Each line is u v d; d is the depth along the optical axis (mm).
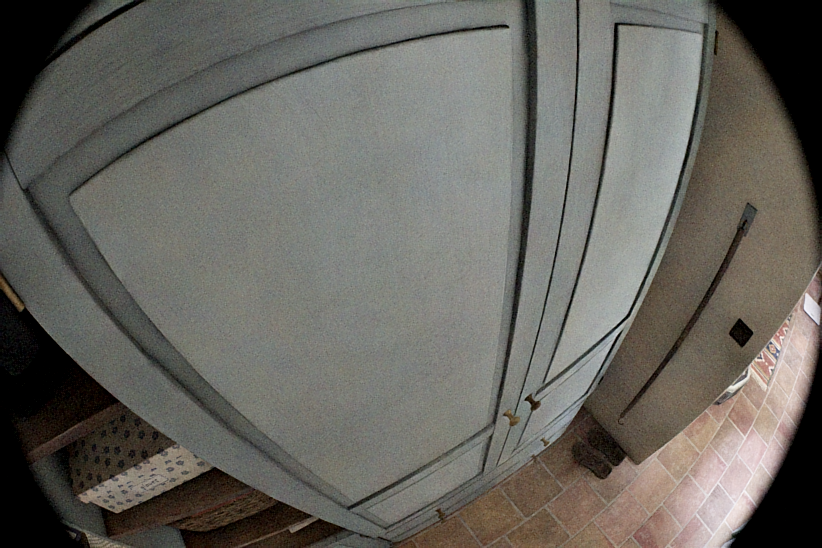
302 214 277
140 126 177
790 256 602
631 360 1478
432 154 304
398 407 547
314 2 179
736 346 896
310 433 471
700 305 970
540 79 303
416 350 473
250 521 755
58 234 175
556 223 460
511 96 305
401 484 816
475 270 434
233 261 268
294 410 421
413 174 308
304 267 308
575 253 541
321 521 1005
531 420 1098
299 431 454
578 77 324
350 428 515
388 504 909
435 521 1569
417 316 430
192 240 239
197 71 171
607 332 993
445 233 371
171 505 500
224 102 197
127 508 480
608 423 1820
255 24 171
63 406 293
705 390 1088
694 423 1726
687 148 607
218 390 338
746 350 853
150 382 280
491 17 249
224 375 330
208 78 185
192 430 345
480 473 1252
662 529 1349
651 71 384
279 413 410
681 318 1124
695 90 486
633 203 573
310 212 280
